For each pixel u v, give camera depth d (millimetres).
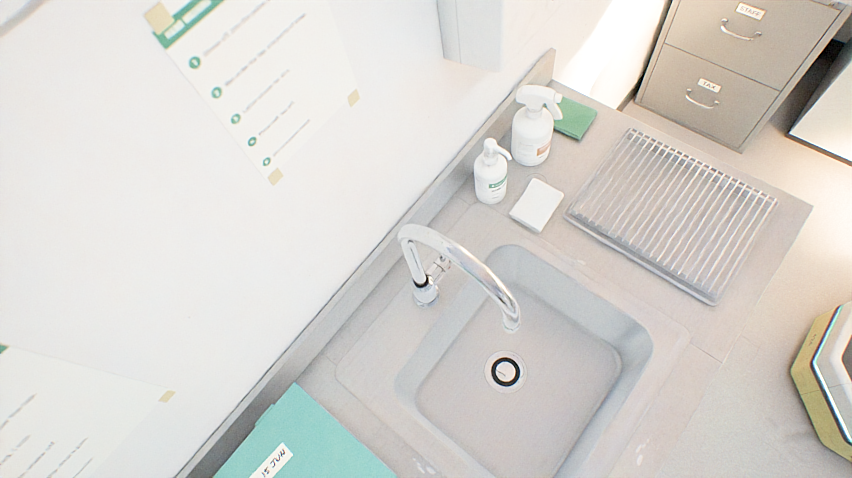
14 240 413
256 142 567
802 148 2005
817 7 1450
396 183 892
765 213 971
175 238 551
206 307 658
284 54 531
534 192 1038
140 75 423
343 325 981
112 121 425
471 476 840
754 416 1625
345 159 727
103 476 678
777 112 2088
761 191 962
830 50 2120
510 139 1118
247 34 482
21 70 354
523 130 992
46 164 401
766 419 1617
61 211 432
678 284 924
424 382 1083
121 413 635
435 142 927
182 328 642
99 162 435
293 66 550
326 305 907
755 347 1713
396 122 782
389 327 966
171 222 534
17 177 389
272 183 626
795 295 1770
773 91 1732
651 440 832
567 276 968
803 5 1470
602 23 1328
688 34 1775
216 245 609
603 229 982
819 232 1854
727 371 1692
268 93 542
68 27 362
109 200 462
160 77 437
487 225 1033
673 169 1007
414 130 841
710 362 872
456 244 633
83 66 384
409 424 887
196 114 487
